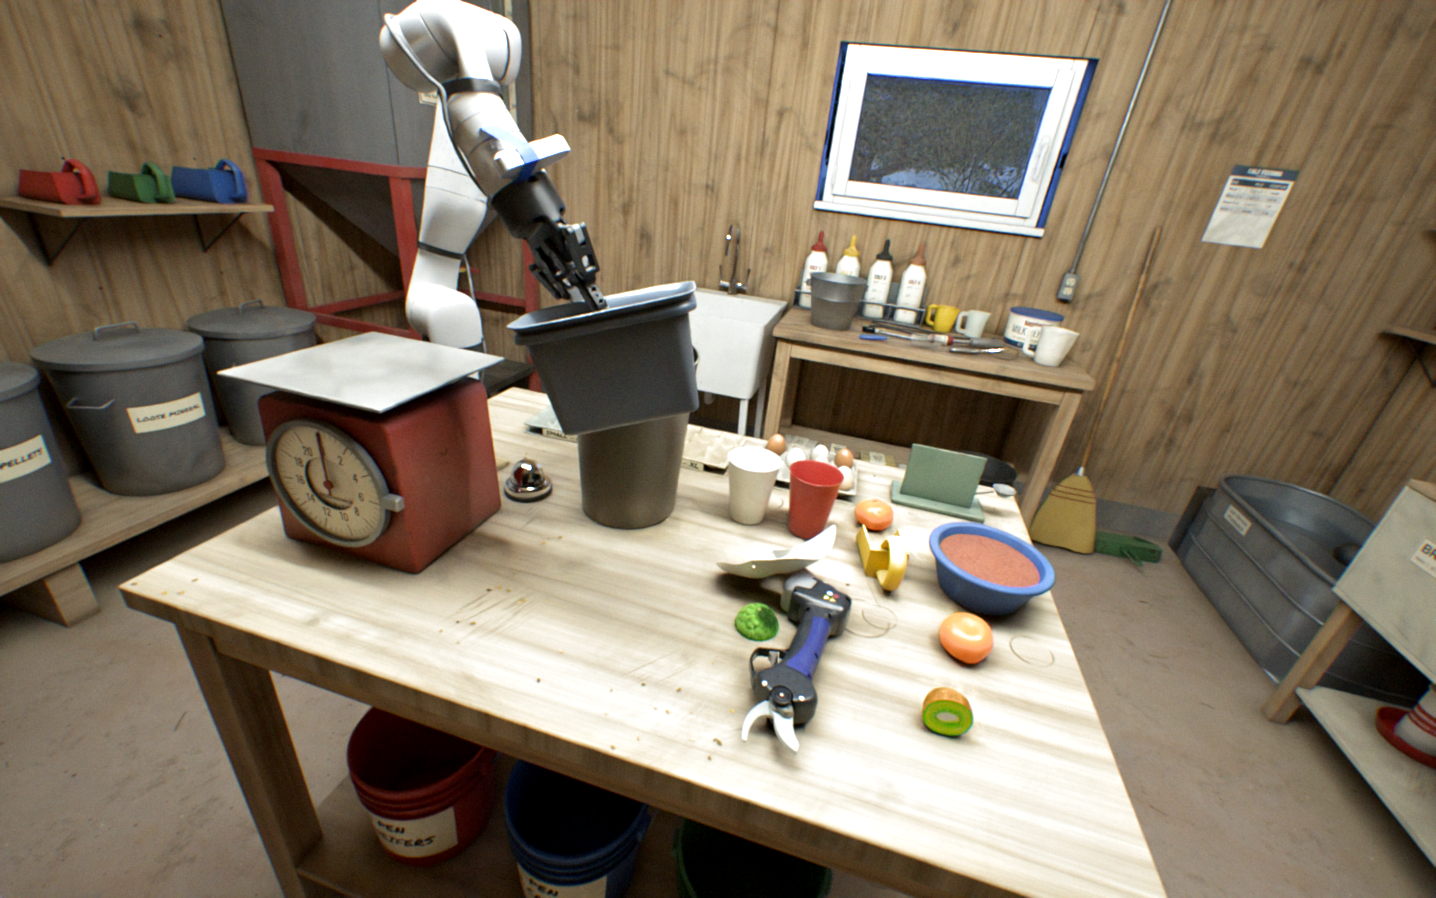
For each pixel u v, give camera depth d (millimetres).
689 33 2545
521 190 651
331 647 696
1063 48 2229
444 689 659
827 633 758
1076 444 2794
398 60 615
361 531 810
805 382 3036
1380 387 2384
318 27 2003
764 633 778
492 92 642
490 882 1049
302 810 1026
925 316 2748
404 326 3246
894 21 2335
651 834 1154
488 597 801
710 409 3246
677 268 2977
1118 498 2842
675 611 815
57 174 1637
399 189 2165
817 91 2502
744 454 1051
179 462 1925
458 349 916
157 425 1839
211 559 811
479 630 745
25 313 1781
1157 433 2678
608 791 1152
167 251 2100
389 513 780
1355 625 1674
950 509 1144
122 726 1444
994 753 660
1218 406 2568
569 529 967
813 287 2382
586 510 1003
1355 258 2243
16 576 1542
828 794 594
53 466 1636
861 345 2289
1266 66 2098
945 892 607
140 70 1923
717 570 909
